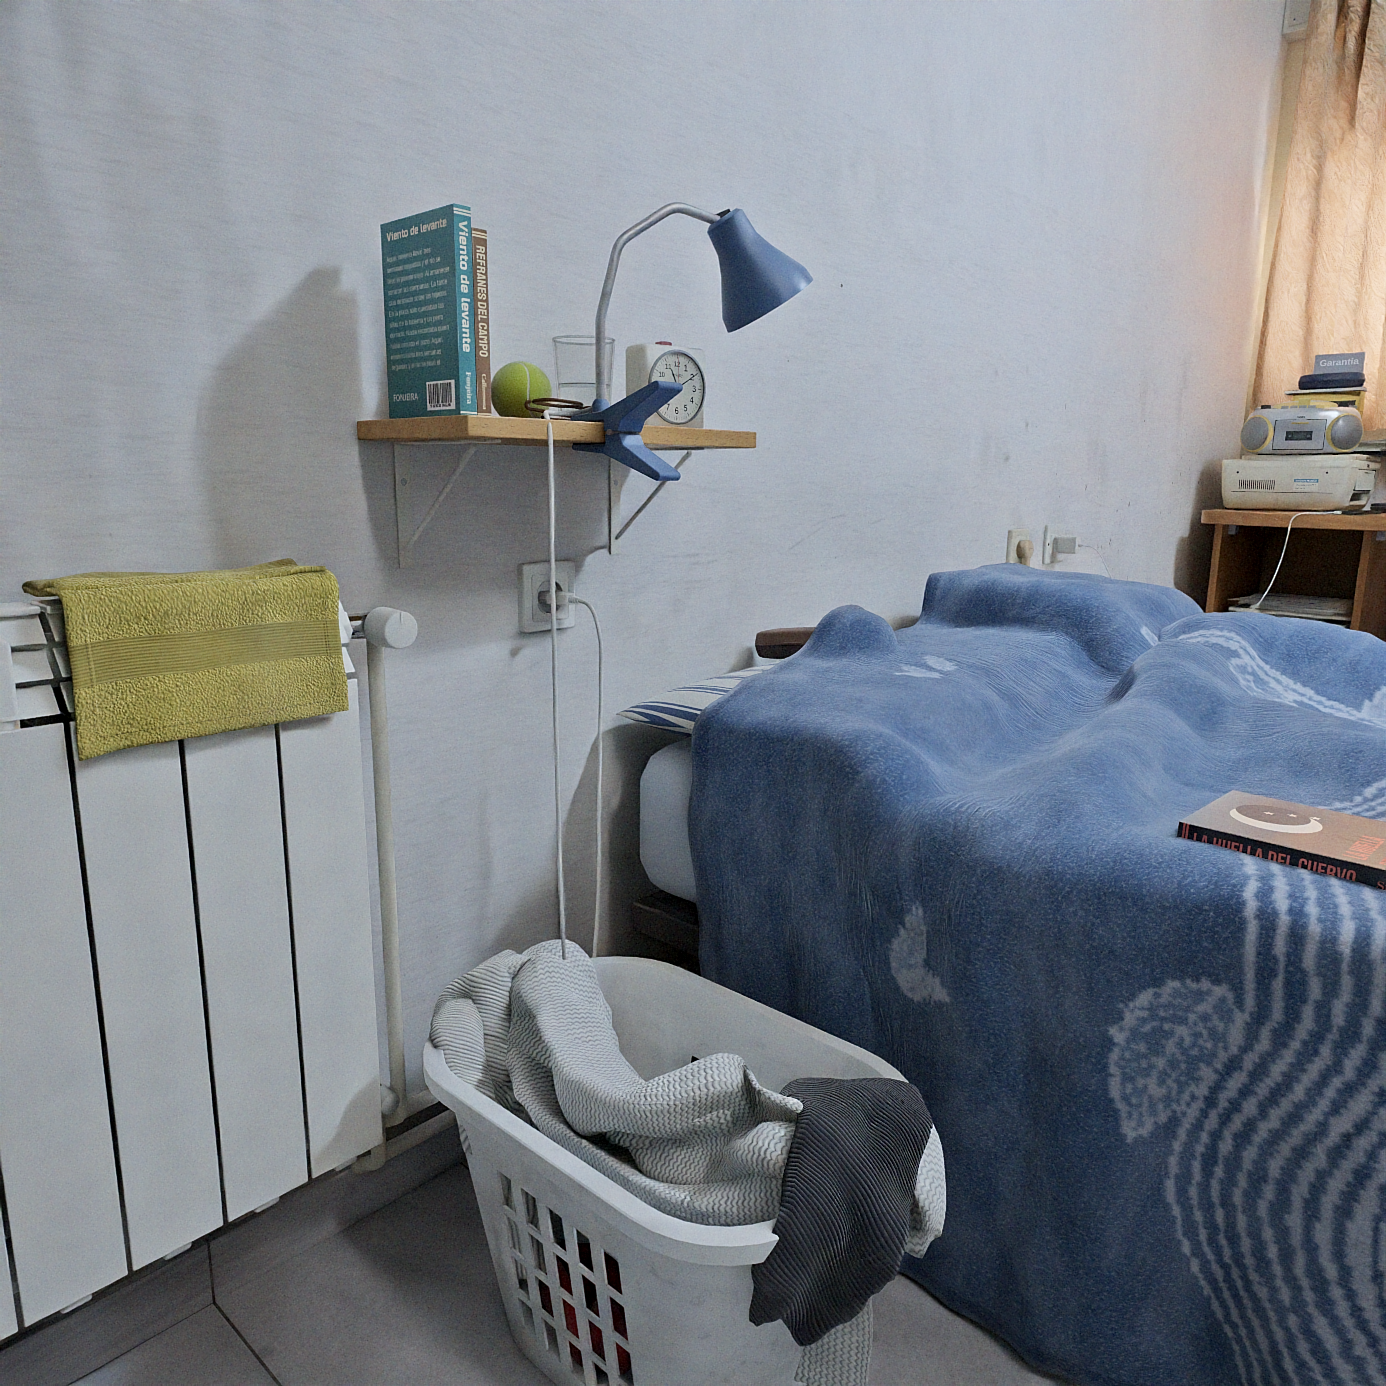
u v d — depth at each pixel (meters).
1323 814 0.936
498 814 1.237
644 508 1.266
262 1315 1.031
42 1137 0.794
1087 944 0.873
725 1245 0.723
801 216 1.489
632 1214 0.751
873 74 1.565
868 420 1.690
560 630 1.267
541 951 1.099
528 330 1.167
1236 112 2.747
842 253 1.573
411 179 1.035
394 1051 1.077
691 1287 0.765
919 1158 0.795
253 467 0.961
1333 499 2.658
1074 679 1.445
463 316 0.919
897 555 1.817
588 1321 0.973
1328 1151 0.776
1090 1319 0.915
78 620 0.756
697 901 1.226
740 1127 0.872
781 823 1.121
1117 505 2.534
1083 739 1.127
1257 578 3.132
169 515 0.912
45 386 0.828
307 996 0.945
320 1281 1.075
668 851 1.259
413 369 0.972
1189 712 1.249
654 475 0.978
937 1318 1.035
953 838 0.972
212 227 0.904
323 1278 1.079
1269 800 0.975
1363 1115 0.759
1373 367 2.897
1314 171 2.829
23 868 0.757
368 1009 0.996
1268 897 0.800
